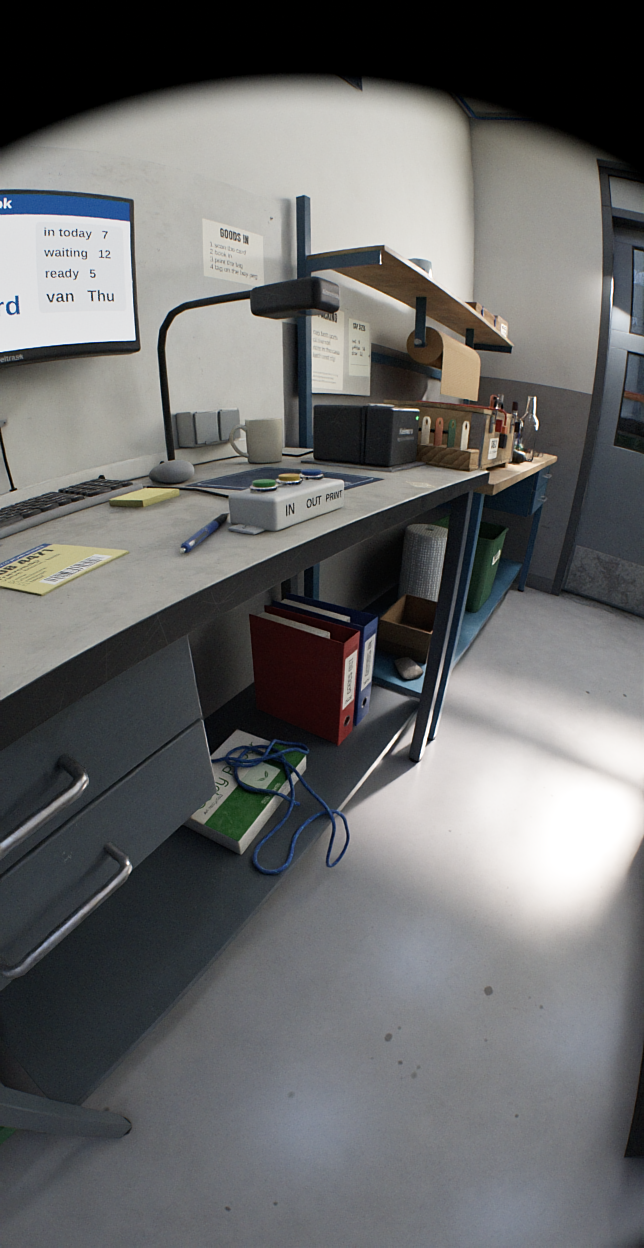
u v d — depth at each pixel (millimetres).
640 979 821
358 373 1277
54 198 317
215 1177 571
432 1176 560
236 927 805
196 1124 657
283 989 898
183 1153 606
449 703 1707
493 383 2089
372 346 1310
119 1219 472
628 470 2003
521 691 1769
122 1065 741
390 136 763
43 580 349
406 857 1172
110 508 577
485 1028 799
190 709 405
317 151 656
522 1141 588
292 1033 818
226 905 842
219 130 453
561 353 1762
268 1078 741
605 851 1136
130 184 430
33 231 336
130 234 449
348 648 1033
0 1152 530
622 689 1784
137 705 347
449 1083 713
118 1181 539
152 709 363
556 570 2514
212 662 1297
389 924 1019
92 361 615
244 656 1418
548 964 898
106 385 662
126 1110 664
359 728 1261
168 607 298
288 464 844
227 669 1369
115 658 275
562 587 2653
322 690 1127
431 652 1198
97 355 559
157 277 608
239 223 653
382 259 806
